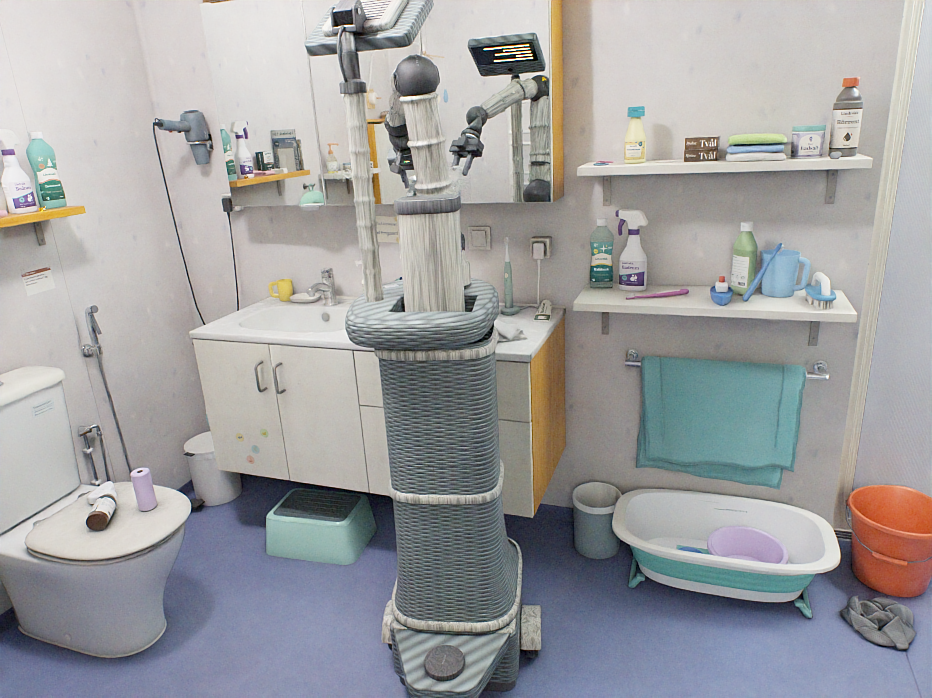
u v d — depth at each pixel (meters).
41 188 2.102
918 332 2.092
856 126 1.757
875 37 1.773
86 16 2.320
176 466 2.848
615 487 2.466
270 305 2.561
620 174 1.926
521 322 2.167
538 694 1.814
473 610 1.683
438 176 1.538
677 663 1.888
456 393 1.499
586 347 2.330
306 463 2.297
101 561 1.799
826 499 2.211
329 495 2.563
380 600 2.207
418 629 1.720
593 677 1.858
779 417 2.076
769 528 2.240
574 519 2.373
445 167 1.546
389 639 1.917
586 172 1.956
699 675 1.844
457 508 1.596
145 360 2.656
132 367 2.597
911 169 1.962
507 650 1.697
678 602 2.120
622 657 1.920
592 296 2.081
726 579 2.021
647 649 1.943
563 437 2.427
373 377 2.085
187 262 2.821
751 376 2.060
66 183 2.286
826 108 1.862
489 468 1.575
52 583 1.919
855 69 1.811
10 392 1.946
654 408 2.199
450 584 1.667
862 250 1.943
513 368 1.908
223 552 2.509
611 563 2.321
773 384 2.046
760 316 1.851
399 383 1.511
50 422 2.084
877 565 2.083
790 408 2.051
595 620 2.065
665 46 1.950
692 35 1.917
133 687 1.916
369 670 1.927
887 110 1.815
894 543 2.018
